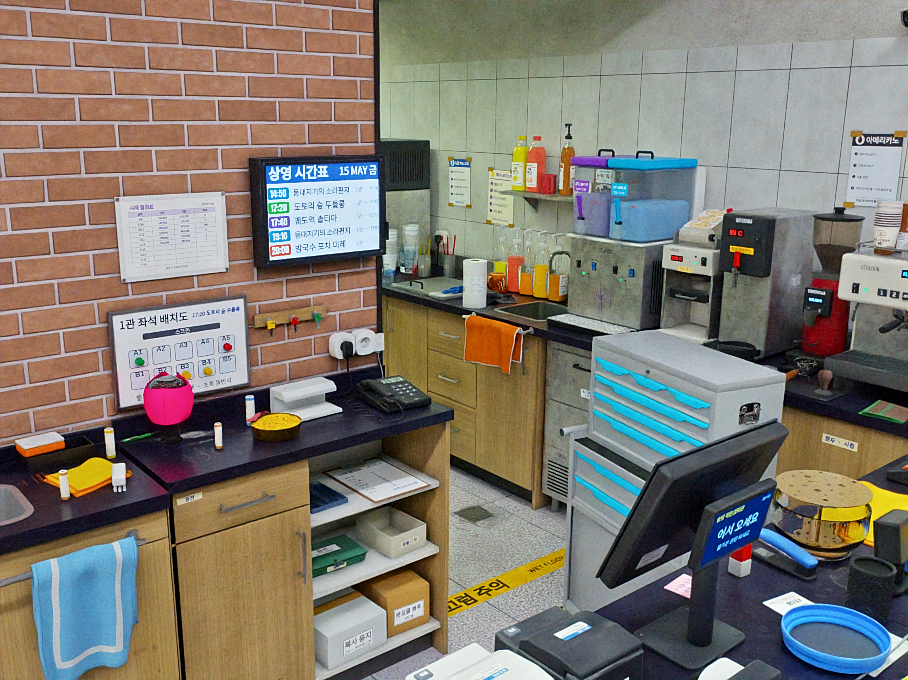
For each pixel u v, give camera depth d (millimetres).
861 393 3041
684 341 2946
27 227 2305
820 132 3515
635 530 1442
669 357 2751
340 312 2980
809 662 1529
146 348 2557
